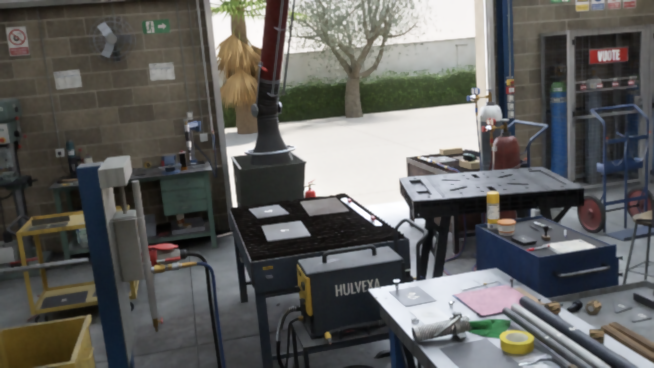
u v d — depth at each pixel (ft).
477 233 11.250
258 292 12.120
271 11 13.308
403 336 8.698
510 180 13.947
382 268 10.729
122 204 8.000
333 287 10.573
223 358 8.172
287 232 13.558
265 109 14.413
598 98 26.715
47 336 11.522
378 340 13.020
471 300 8.926
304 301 10.689
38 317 16.335
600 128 25.671
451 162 21.025
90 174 7.494
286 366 11.163
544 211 13.017
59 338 11.580
